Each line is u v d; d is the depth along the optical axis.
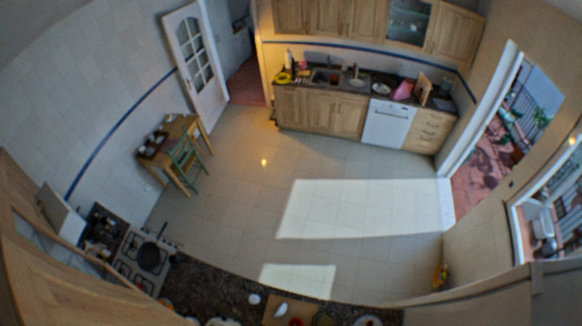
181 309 1.059
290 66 2.530
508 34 1.001
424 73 2.411
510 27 0.941
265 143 3.158
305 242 2.237
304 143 3.123
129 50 1.628
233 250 2.198
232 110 3.719
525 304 0.250
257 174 2.818
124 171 1.985
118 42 1.443
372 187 2.618
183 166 2.398
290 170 2.836
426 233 2.181
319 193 2.605
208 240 2.268
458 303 0.573
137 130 2.088
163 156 2.091
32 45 0.476
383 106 2.391
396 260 2.034
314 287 1.935
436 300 0.743
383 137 2.777
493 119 3.219
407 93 2.259
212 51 3.025
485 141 3.057
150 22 1.742
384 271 1.976
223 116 3.629
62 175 1.150
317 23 2.057
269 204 2.540
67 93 1.055
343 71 2.651
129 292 0.529
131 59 1.703
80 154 1.351
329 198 2.556
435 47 1.829
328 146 3.068
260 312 1.079
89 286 0.324
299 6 1.928
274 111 3.464
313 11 1.942
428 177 2.658
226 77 4.369
